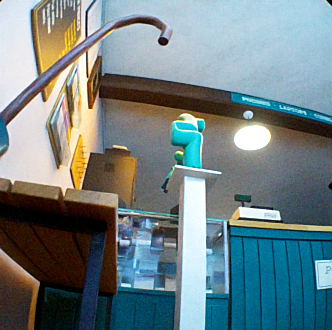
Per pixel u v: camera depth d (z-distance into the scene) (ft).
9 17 2.086
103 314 4.286
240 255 5.238
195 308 3.389
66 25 3.797
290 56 7.247
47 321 4.030
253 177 12.585
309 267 5.215
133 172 8.183
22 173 3.375
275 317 4.571
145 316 4.373
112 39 7.283
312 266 5.234
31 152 3.609
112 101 9.286
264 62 7.566
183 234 3.938
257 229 5.538
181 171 4.389
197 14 6.515
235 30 6.805
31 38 2.822
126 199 7.680
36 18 2.651
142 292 4.590
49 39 3.276
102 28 1.638
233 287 4.869
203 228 4.042
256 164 11.749
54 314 4.128
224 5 6.206
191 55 7.626
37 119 3.646
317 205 14.573
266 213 6.388
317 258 5.348
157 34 7.111
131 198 7.726
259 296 4.787
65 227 1.622
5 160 2.818
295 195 13.746
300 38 6.664
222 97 8.386
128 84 8.117
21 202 1.570
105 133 10.675
